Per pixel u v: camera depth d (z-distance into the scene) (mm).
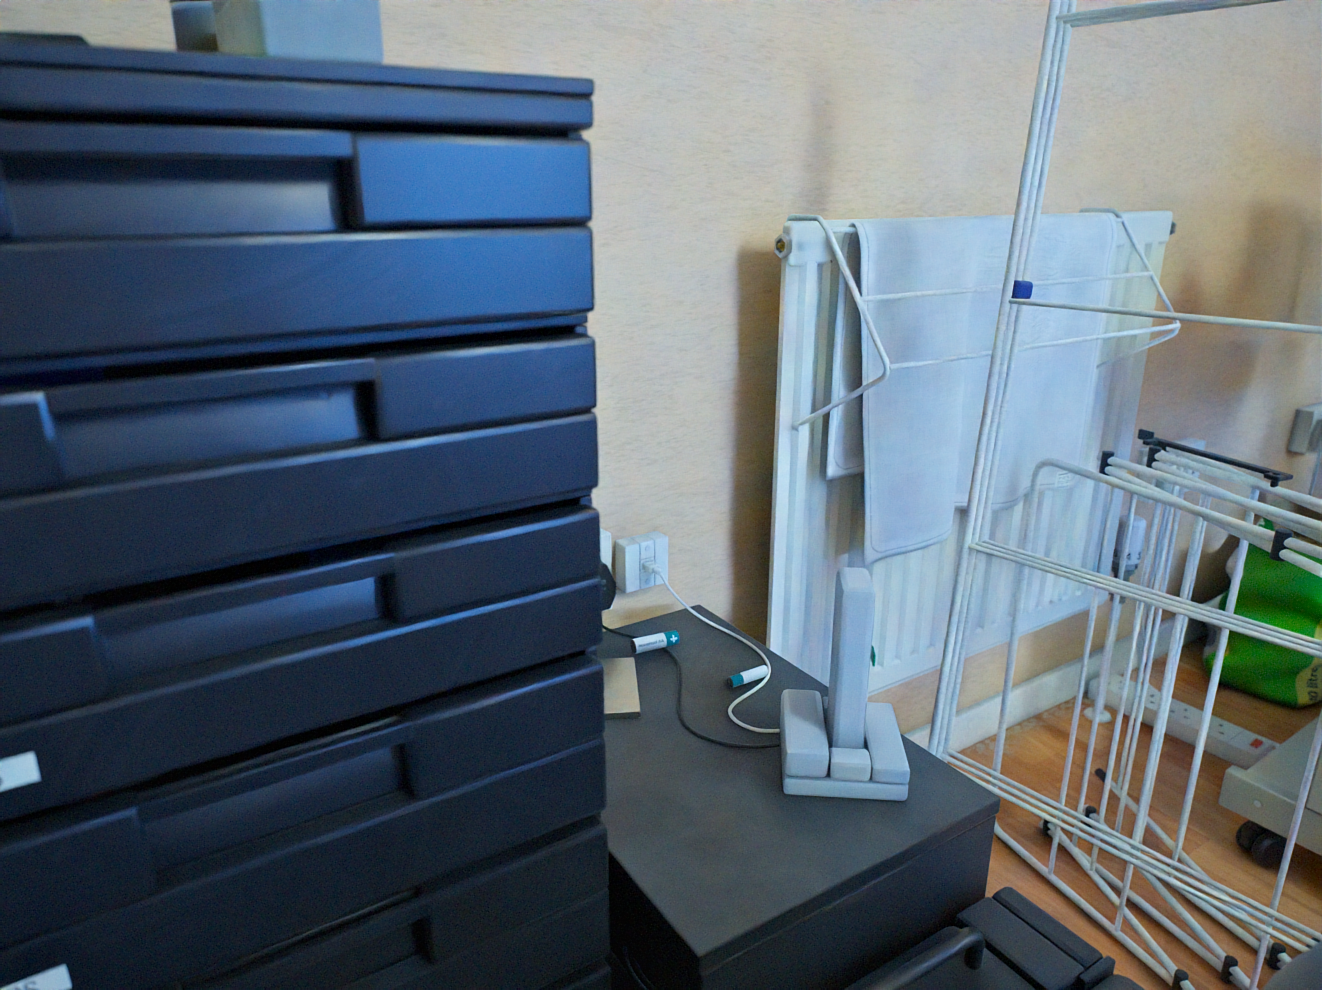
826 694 847
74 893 407
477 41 786
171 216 374
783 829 670
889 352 976
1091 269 1124
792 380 986
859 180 1057
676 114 907
